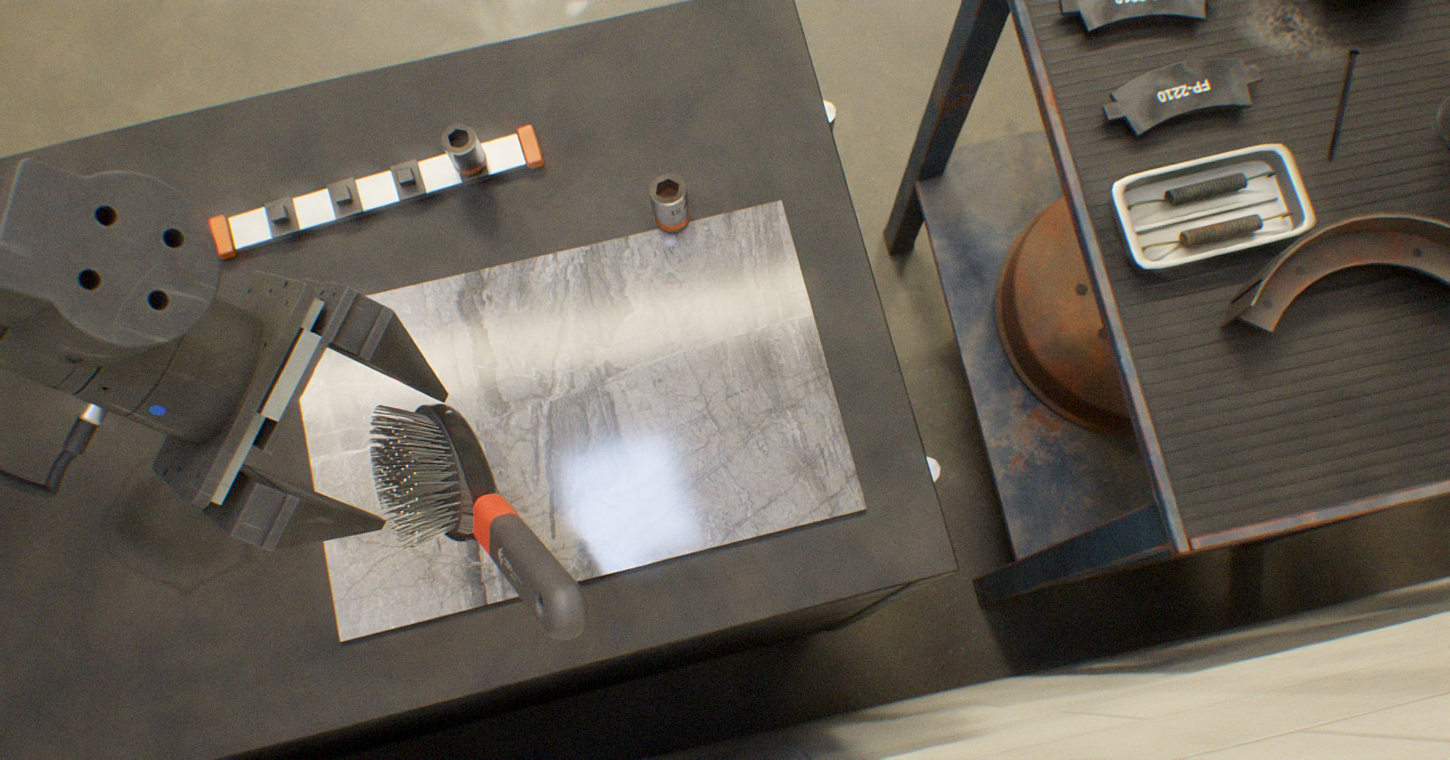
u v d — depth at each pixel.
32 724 0.761
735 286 0.829
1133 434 1.522
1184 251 1.038
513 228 0.842
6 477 0.473
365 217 0.843
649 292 0.828
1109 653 1.747
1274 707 0.654
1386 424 1.007
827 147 0.858
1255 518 0.988
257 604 0.780
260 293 0.528
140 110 1.942
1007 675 1.739
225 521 0.504
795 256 0.834
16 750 0.757
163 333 0.401
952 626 1.755
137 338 0.395
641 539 0.788
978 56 1.303
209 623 0.777
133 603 0.780
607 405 0.809
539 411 0.808
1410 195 1.056
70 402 0.811
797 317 0.824
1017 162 1.622
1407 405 1.011
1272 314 0.994
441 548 0.786
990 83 1.960
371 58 1.965
